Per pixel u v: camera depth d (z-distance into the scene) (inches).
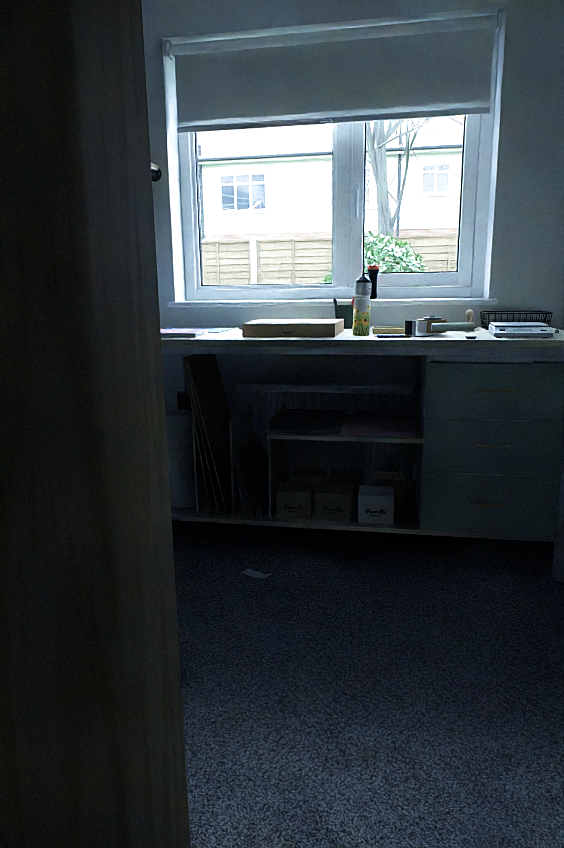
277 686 65.00
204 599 83.13
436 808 49.64
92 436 4.35
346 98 100.30
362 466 108.29
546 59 91.87
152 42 101.60
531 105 93.61
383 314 104.79
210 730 58.70
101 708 4.89
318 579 88.30
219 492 96.59
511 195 96.95
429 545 99.08
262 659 69.68
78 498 4.48
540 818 48.55
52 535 4.60
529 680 65.36
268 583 87.39
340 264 109.91
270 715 60.63
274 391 108.17
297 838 47.13
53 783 5.16
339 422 93.91
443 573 89.57
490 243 100.52
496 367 81.21
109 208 4.35
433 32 95.39
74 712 4.94
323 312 106.59
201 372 95.01
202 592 85.05
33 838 5.35
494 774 52.92
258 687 64.86
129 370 4.76
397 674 66.68
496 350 80.57
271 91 102.15
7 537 4.68
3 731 5.13
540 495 84.01
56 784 5.16
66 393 4.30
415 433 89.35
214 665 68.69
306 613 79.30
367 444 107.20
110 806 5.10
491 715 60.18
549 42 91.30
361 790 51.55
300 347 85.28
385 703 62.12
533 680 65.35
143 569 5.15
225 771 53.73
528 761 54.35
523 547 97.84
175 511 97.48
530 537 85.92
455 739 57.09
